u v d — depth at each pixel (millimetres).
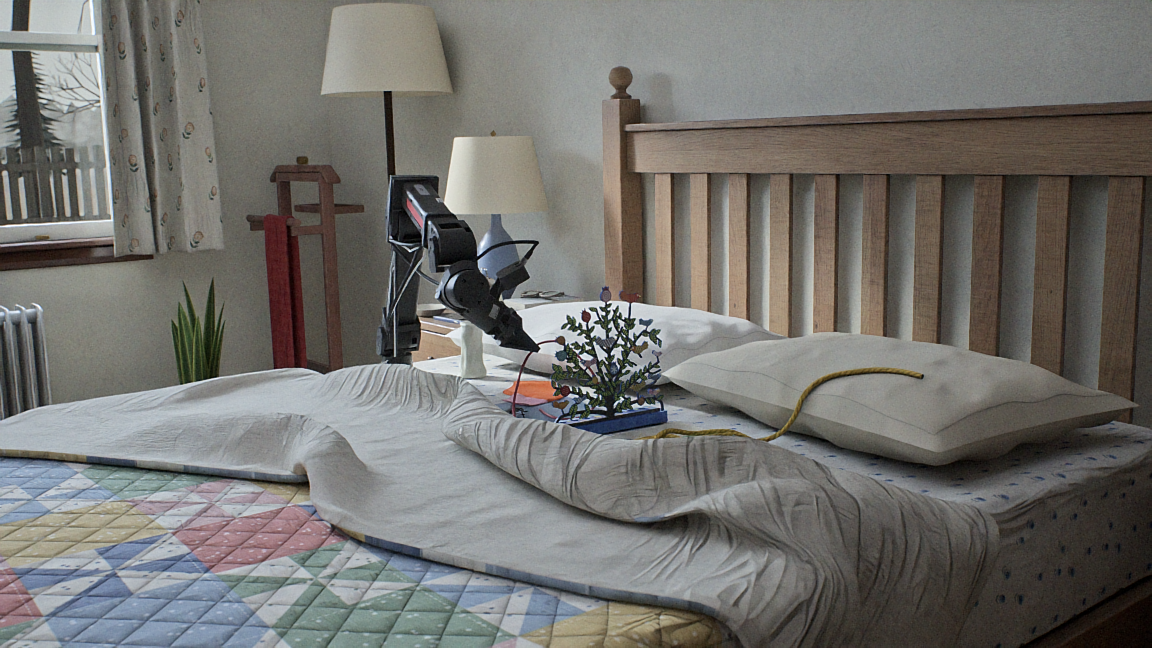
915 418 1501
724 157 2477
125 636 1067
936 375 1624
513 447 1436
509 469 1436
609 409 1804
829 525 1217
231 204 3945
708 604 1063
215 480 1571
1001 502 1416
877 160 2157
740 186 2458
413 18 3225
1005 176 1968
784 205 2365
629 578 1155
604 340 1786
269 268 3743
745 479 1319
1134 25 1815
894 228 2227
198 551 1291
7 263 3504
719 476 1333
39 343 3410
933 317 2106
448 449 1667
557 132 3059
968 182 2085
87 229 3692
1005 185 1971
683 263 2722
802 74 2366
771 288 2421
